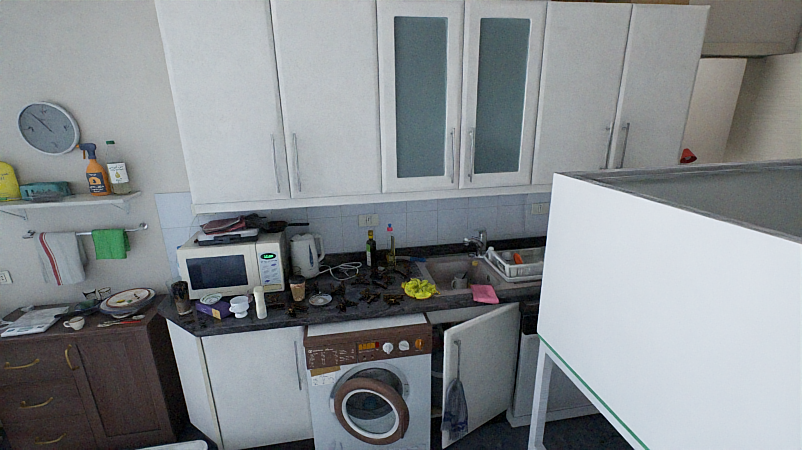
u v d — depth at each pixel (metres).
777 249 0.771
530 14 1.789
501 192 2.061
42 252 1.972
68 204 1.834
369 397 2.171
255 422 1.909
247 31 1.610
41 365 1.888
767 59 2.437
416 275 2.172
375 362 1.822
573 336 1.458
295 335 1.802
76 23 1.788
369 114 1.798
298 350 1.829
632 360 1.174
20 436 1.981
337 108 1.765
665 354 1.054
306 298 1.938
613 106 2.002
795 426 0.764
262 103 1.703
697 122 4.149
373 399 2.154
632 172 1.525
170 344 2.180
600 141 2.049
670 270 1.018
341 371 1.780
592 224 1.305
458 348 1.732
